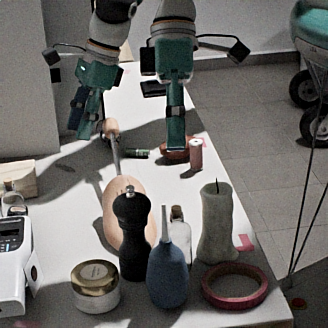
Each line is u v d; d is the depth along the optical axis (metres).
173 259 0.851
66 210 1.148
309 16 1.367
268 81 3.693
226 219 0.931
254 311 0.871
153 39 0.912
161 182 1.199
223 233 0.943
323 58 1.317
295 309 1.680
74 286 0.892
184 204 1.125
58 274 0.989
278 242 2.336
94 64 1.164
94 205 1.153
